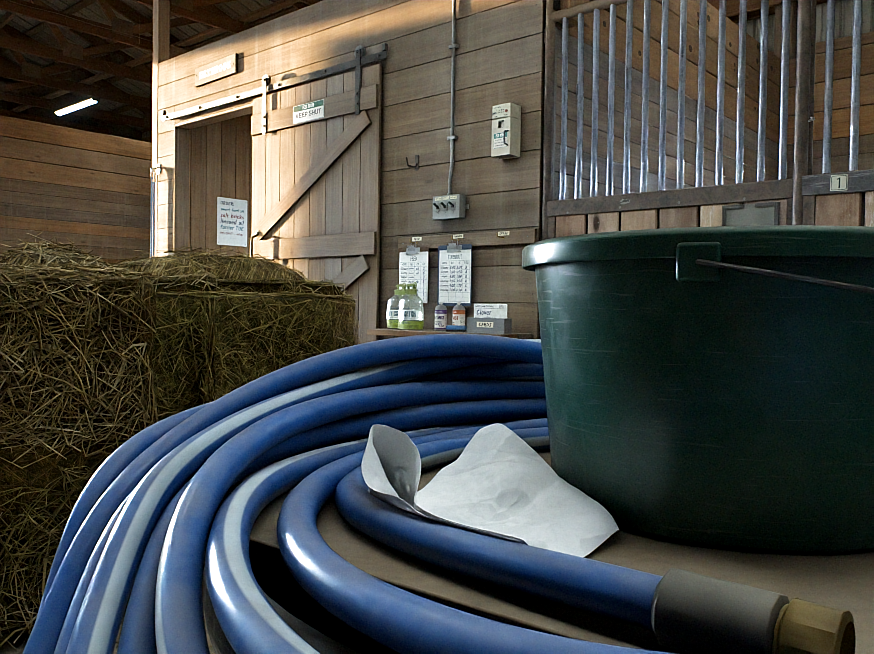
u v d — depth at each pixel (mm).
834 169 6094
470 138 4007
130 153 9757
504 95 3862
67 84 10336
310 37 4848
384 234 4430
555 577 381
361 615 347
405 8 4305
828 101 2833
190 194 6261
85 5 9913
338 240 4605
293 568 412
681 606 334
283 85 4958
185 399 2052
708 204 3184
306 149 4823
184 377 2053
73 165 9224
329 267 4688
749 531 484
